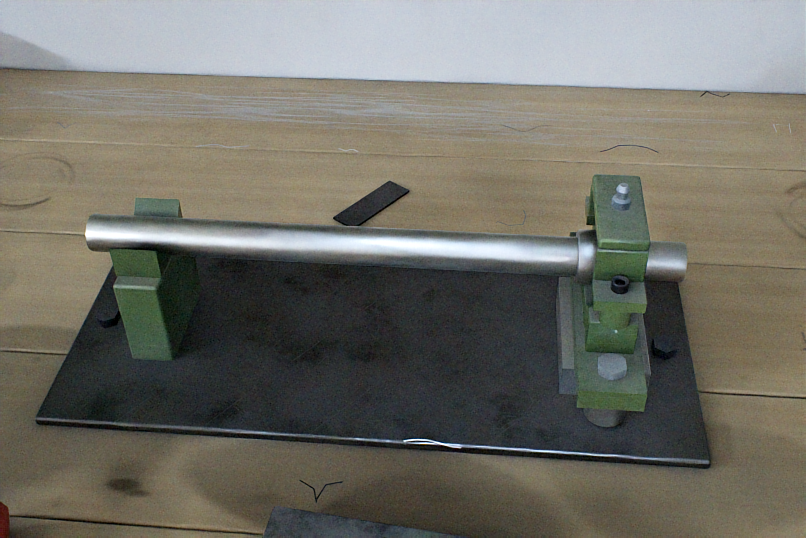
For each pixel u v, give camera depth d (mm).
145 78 782
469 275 576
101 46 786
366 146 698
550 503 457
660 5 717
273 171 676
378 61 770
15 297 579
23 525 454
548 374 513
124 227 499
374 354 527
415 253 486
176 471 476
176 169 680
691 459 468
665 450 472
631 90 752
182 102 752
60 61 799
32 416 506
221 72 790
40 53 796
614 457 471
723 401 504
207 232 495
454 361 521
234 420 492
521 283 569
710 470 470
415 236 487
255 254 496
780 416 495
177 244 497
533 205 639
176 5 756
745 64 740
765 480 465
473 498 460
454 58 761
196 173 676
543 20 734
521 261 482
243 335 540
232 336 540
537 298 559
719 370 521
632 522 448
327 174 672
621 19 727
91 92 766
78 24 775
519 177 664
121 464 480
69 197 657
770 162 672
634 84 760
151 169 681
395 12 742
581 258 475
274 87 767
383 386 508
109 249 487
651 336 533
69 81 781
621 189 457
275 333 541
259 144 703
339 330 542
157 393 508
